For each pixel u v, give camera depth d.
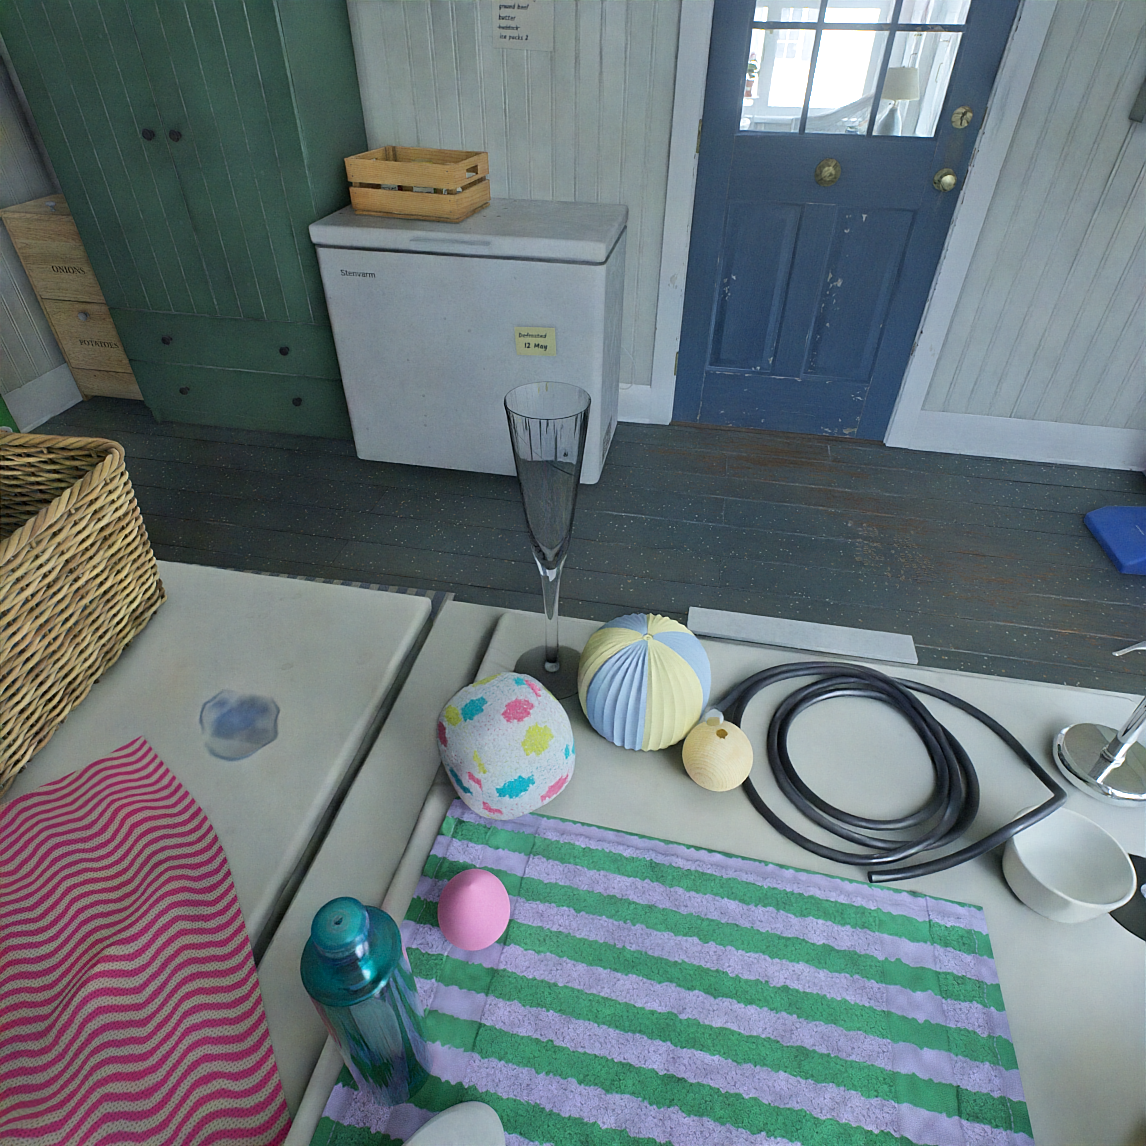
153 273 2.551
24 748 0.551
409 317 2.303
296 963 0.450
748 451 2.846
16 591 0.526
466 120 2.479
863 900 0.457
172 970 0.444
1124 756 0.525
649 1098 0.373
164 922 0.463
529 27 2.284
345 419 2.774
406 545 2.334
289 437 2.900
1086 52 2.071
